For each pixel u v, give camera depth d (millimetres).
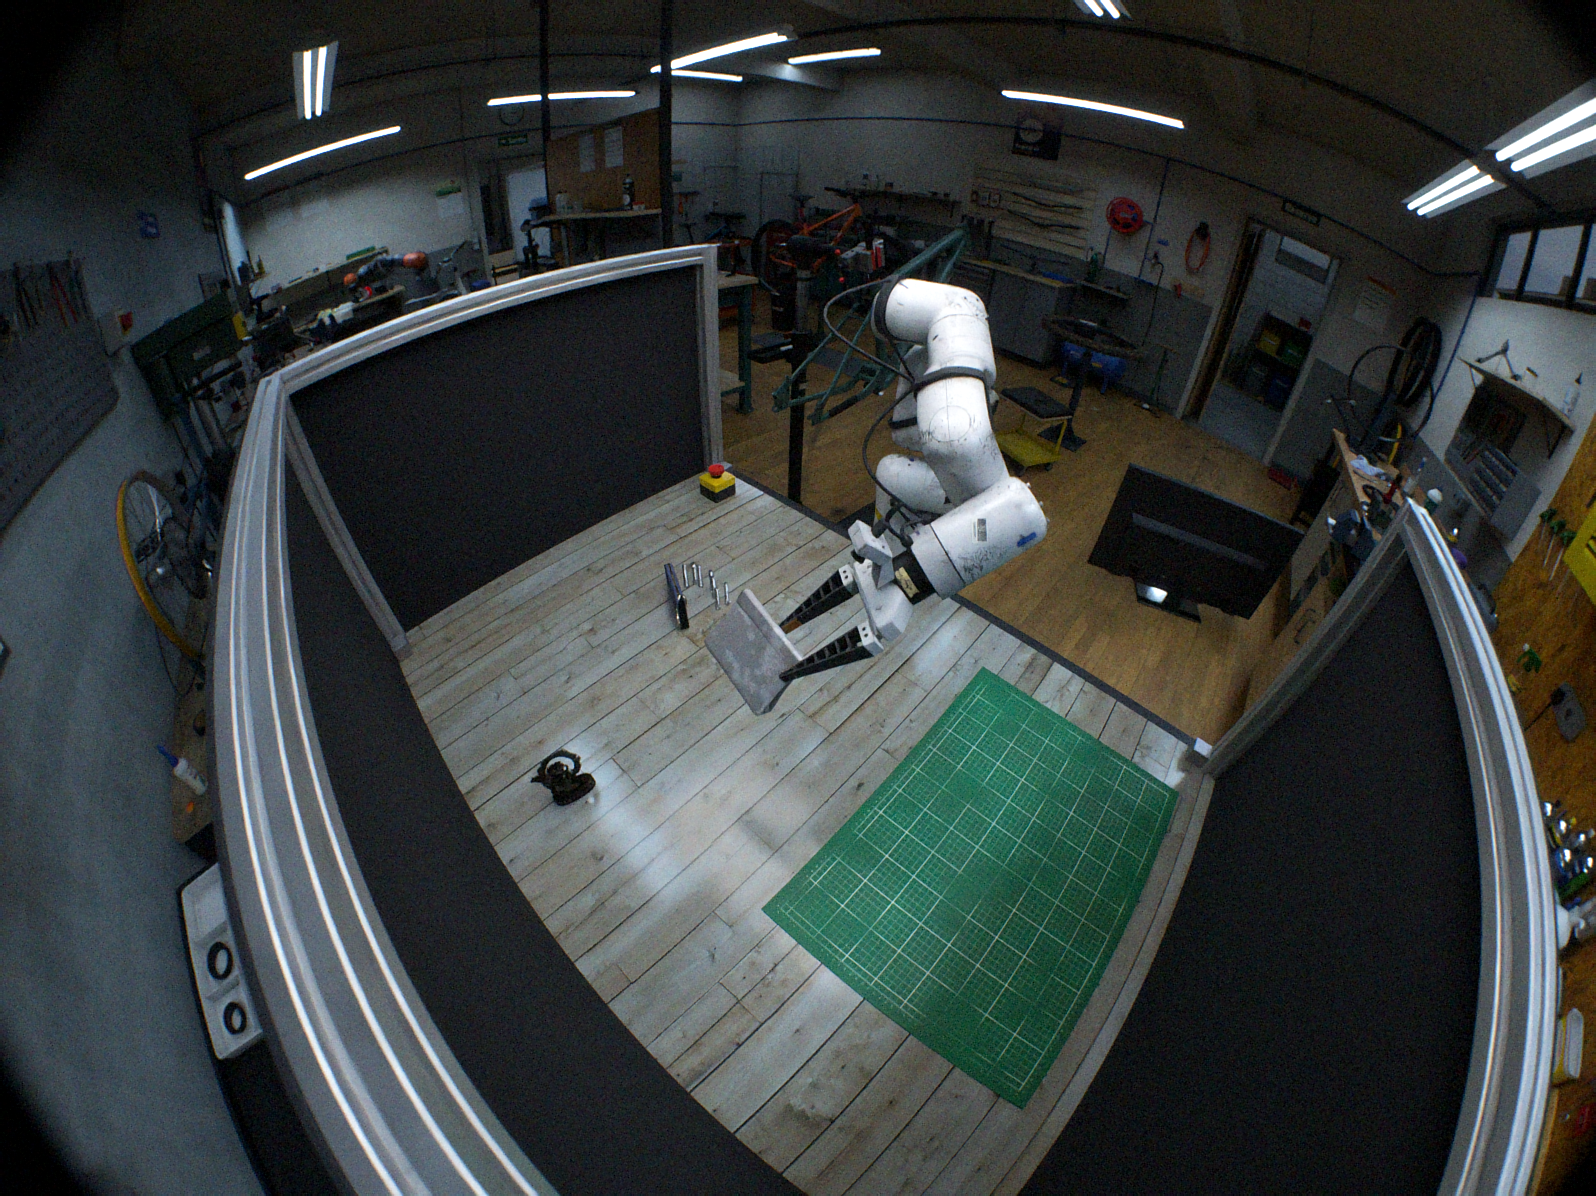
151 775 468
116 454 565
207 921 385
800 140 5359
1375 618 486
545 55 2063
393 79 1854
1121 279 4028
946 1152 427
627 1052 426
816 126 5103
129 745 430
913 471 913
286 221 2690
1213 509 1940
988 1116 459
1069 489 3011
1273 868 455
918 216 5056
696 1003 559
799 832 749
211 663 157
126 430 621
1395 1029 148
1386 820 297
